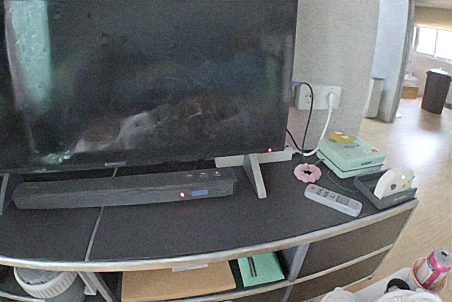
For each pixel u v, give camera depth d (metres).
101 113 0.507
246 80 0.554
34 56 0.403
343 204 0.531
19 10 0.342
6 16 0.334
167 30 0.461
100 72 0.465
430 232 0.903
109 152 0.555
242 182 0.653
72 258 0.379
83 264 0.371
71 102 0.476
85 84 0.468
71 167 0.547
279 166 0.734
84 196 0.493
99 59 0.452
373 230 0.545
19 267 0.358
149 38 0.460
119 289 0.507
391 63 2.254
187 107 0.552
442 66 3.688
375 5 0.653
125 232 0.463
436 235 0.876
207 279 0.541
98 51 0.444
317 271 0.567
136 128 0.545
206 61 0.512
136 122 0.539
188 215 0.527
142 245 0.436
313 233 0.474
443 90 2.813
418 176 1.385
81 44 0.426
